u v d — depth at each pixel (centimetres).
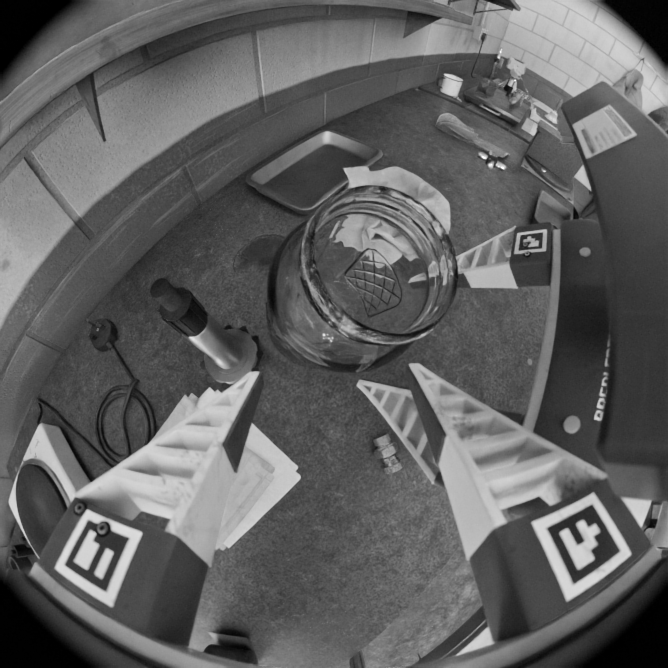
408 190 48.5
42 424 23.7
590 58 65.3
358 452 31.8
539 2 52.2
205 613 20.8
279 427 32.6
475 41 81.5
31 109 5.9
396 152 55.6
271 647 19.2
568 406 6.4
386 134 59.0
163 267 40.9
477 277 13.9
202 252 42.2
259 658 17.8
